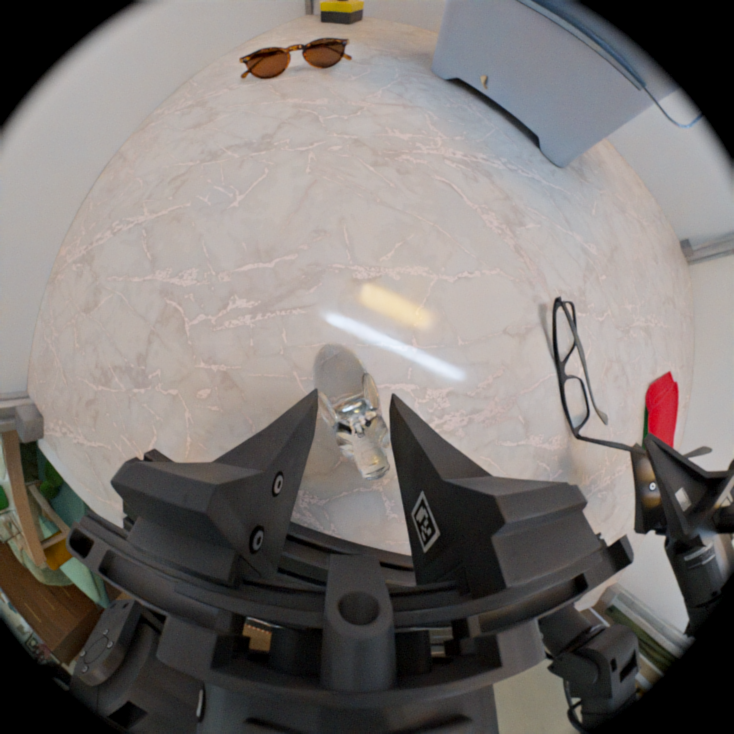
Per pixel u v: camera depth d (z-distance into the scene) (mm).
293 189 163
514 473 182
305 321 167
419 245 171
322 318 168
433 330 173
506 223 176
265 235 163
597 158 191
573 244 183
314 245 166
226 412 164
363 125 165
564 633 102
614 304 190
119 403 156
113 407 156
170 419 161
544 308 180
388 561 160
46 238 111
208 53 120
